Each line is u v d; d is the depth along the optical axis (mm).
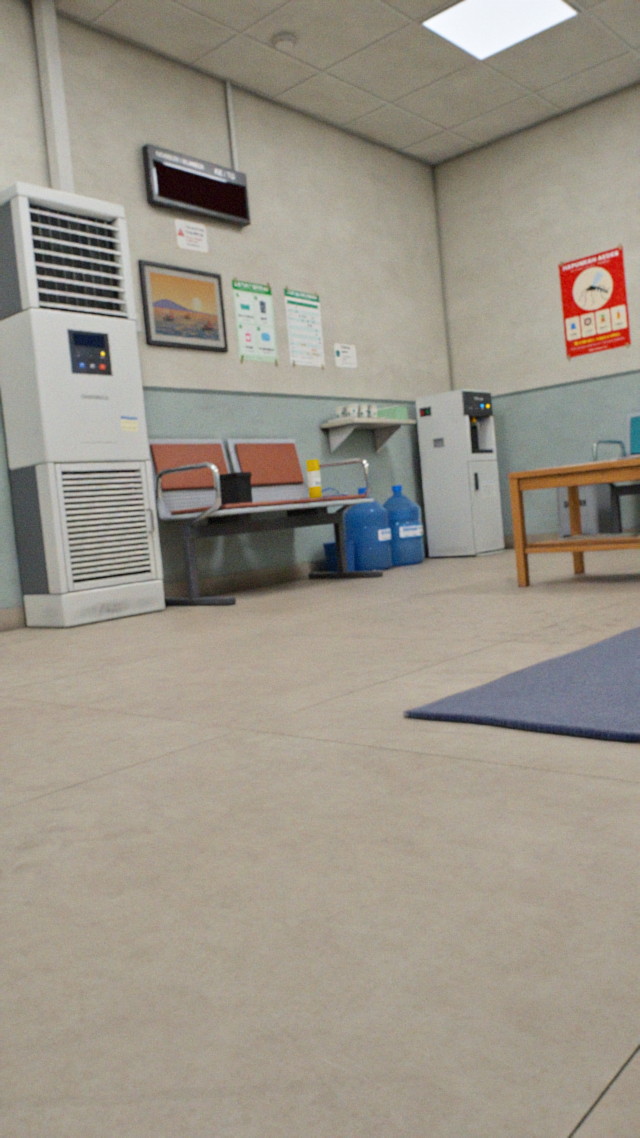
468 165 5970
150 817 1115
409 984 669
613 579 3438
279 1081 569
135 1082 582
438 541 5741
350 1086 557
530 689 1595
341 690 1796
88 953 768
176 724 1628
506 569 4381
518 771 1161
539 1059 566
